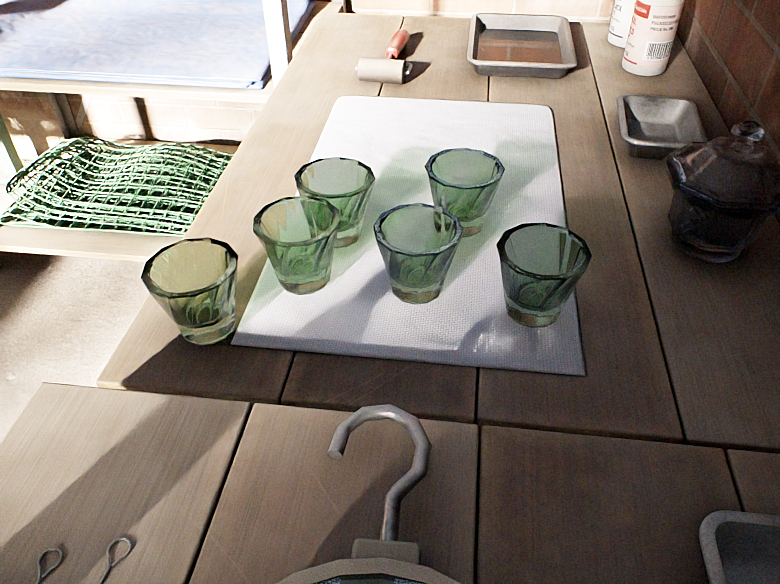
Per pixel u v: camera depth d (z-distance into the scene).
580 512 0.431
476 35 1.182
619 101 0.942
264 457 0.464
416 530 0.422
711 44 1.055
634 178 0.851
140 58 1.588
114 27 1.758
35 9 1.824
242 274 0.710
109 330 1.784
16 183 1.956
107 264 1.999
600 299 0.676
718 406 0.571
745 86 0.910
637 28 1.053
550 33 1.221
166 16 1.819
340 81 1.083
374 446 0.471
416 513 0.431
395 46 1.124
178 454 0.467
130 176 2.020
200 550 0.419
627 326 0.646
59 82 1.518
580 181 0.847
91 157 2.160
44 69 1.545
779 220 0.782
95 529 0.424
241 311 0.666
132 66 1.551
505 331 0.639
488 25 1.241
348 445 0.472
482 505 0.435
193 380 0.598
